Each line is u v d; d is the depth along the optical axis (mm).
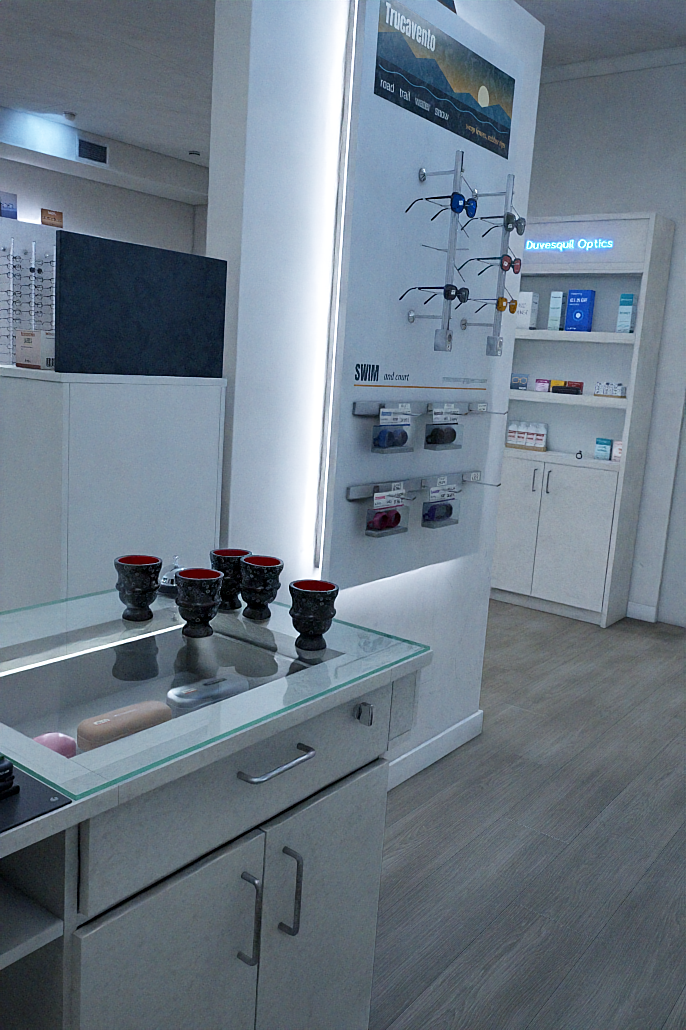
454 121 2484
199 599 1495
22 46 5483
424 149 2388
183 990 1177
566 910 2346
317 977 1446
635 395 4814
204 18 4816
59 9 4829
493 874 2491
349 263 2203
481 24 2683
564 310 5117
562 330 5138
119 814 1034
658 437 5081
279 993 1363
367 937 1560
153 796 1075
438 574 3004
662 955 2189
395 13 2194
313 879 1390
